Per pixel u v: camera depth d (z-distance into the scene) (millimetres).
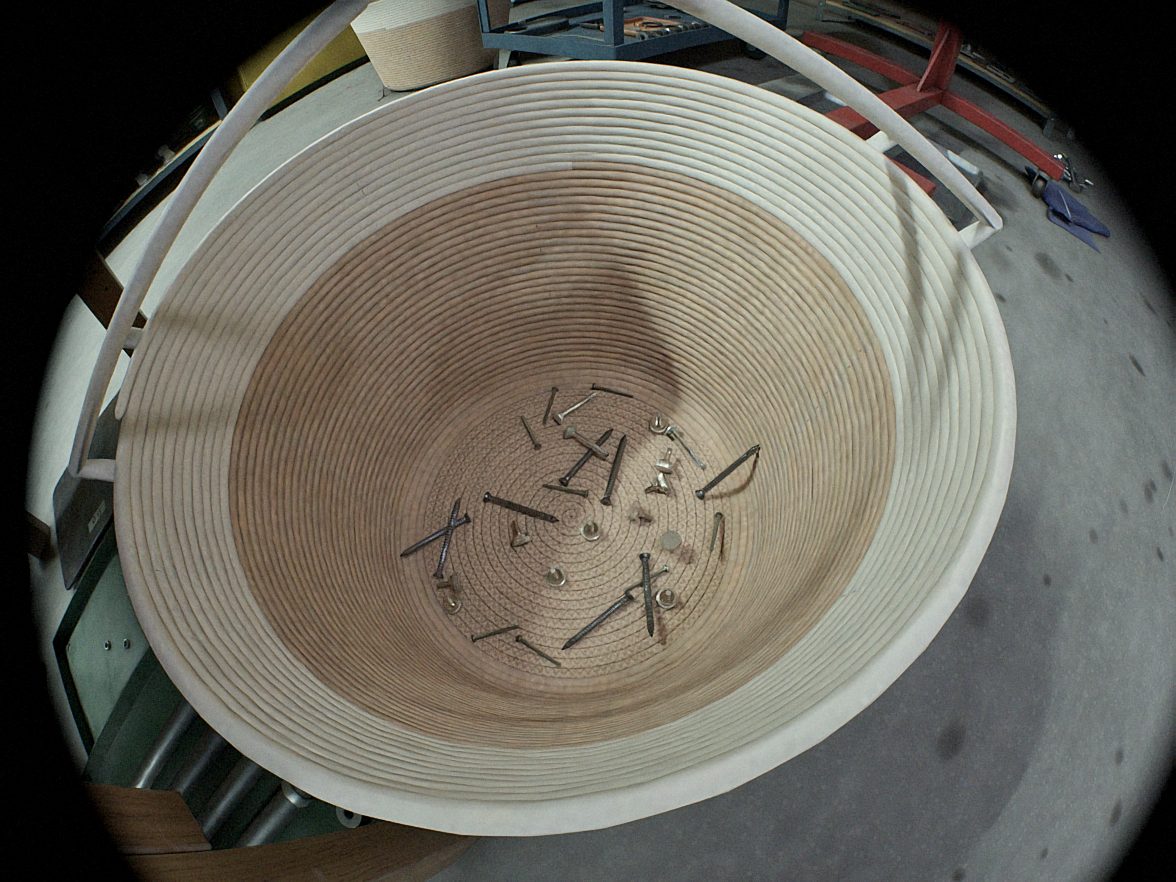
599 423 592
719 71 1034
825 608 261
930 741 466
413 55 908
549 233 462
